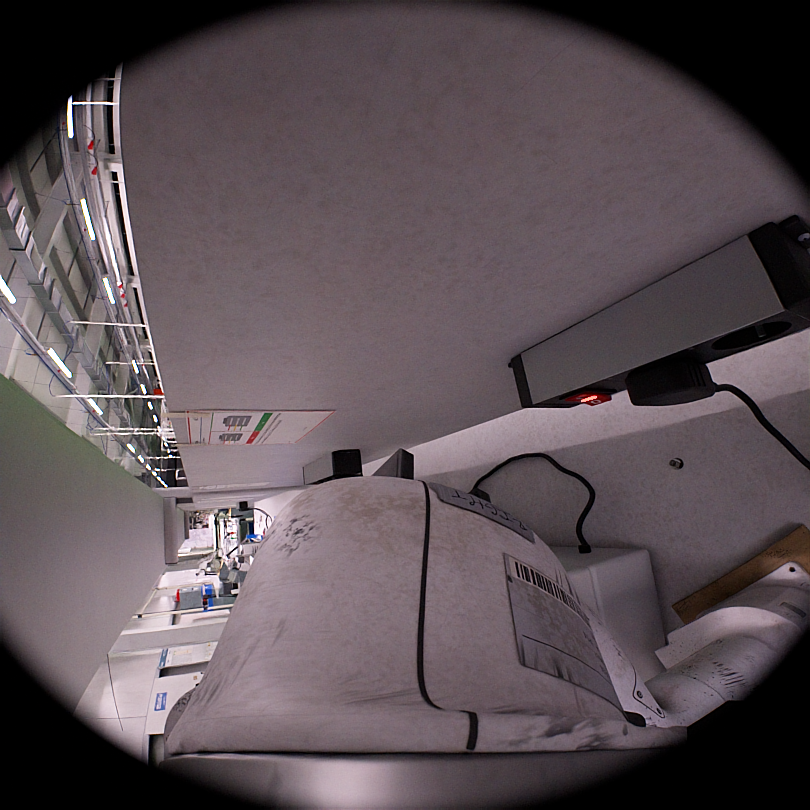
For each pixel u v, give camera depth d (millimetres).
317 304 214
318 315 227
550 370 295
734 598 327
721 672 226
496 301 232
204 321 218
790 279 161
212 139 108
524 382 320
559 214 160
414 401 447
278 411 424
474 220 160
